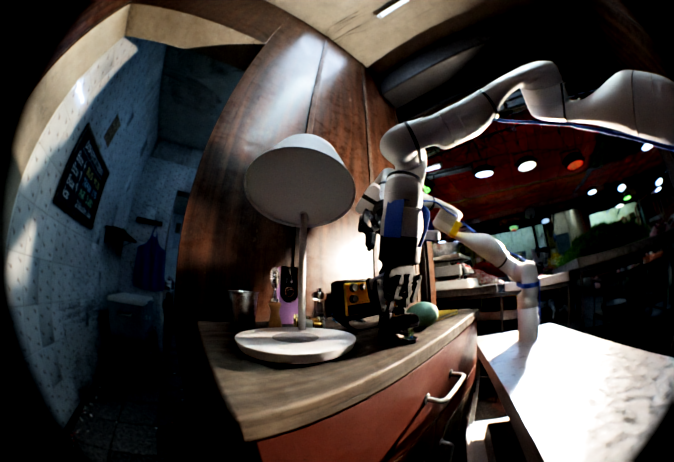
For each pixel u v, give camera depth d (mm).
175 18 294
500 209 4514
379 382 183
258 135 605
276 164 286
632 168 1405
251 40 616
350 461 130
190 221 414
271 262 572
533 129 1772
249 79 590
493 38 737
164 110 1351
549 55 617
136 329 924
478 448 434
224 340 259
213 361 167
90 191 524
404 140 312
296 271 530
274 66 691
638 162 1132
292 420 108
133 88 604
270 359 192
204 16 384
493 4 582
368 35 1097
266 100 644
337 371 191
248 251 525
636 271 680
